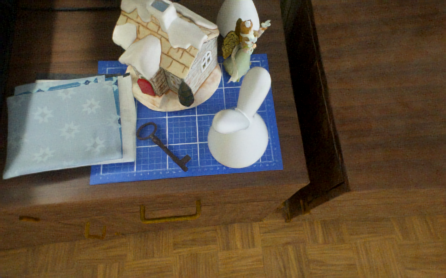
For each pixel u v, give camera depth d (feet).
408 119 1.672
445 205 2.370
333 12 1.914
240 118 1.205
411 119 1.673
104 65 1.822
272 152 1.654
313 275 3.635
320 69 1.825
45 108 1.680
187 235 3.754
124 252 3.682
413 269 3.694
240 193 1.774
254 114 1.321
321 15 1.906
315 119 1.958
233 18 1.721
